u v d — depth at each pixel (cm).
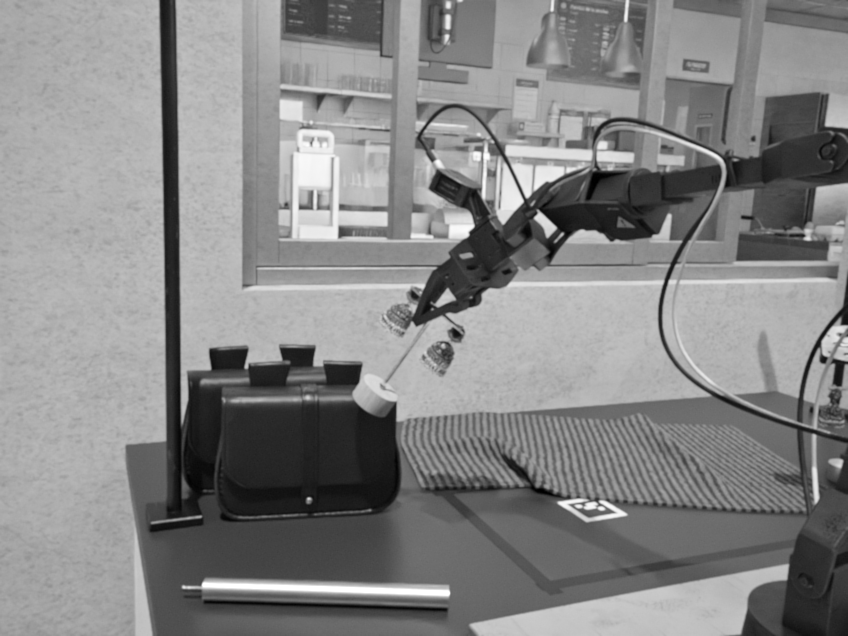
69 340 121.6
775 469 124.2
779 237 454.5
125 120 119.4
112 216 120.9
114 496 128.3
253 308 131.9
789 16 734.3
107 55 117.0
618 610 78.4
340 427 97.3
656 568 90.9
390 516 101.3
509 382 154.6
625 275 168.1
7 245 116.1
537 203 79.8
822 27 752.2
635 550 95.1
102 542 128.8
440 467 118.0
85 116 117.2
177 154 90.3
